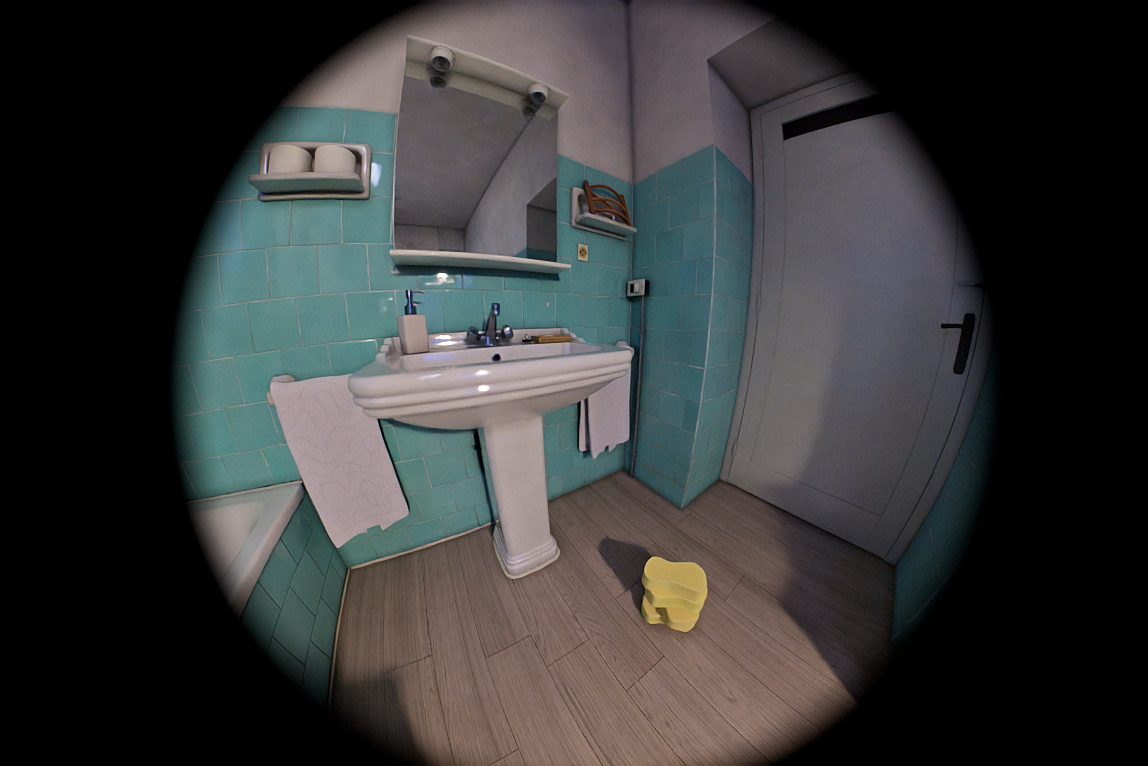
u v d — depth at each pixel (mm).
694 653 534
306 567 477
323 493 564
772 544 877
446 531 934
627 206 1093
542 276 943
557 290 995
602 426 1204
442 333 768
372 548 757
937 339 503
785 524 971
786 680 406
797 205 810
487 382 436
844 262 722
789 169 787
